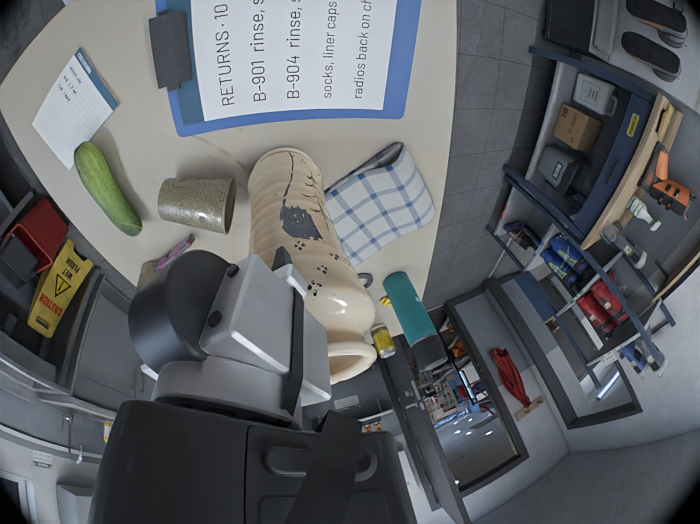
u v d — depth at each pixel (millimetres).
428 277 2230
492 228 1965
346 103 278
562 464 1172
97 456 662
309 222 196
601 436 942
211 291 80
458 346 3000
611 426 868
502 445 2859
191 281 72
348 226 436
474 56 847
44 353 637
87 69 119
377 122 313
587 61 727
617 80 438
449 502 958
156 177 264
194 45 169
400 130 331
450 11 204
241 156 293
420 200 414
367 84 265
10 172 369
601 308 967
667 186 446
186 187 250
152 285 65
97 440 752
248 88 229
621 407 871
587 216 876
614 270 1015
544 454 1380
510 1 611
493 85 978
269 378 70
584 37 503
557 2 504
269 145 295
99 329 917
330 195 374
